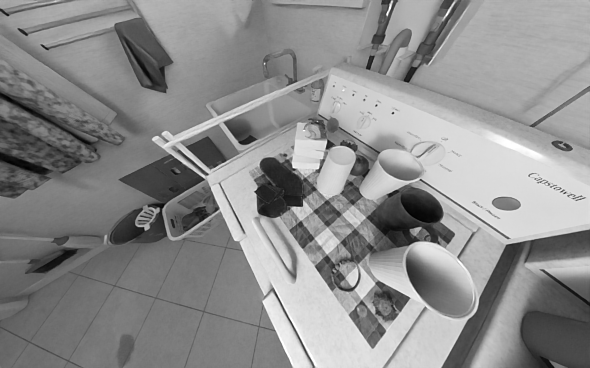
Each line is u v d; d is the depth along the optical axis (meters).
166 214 1.092
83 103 0.558
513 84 0.290
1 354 0.882
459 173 0.305
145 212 1.195
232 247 1.161
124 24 0.520
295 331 0.250
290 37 0.722
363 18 0.438
